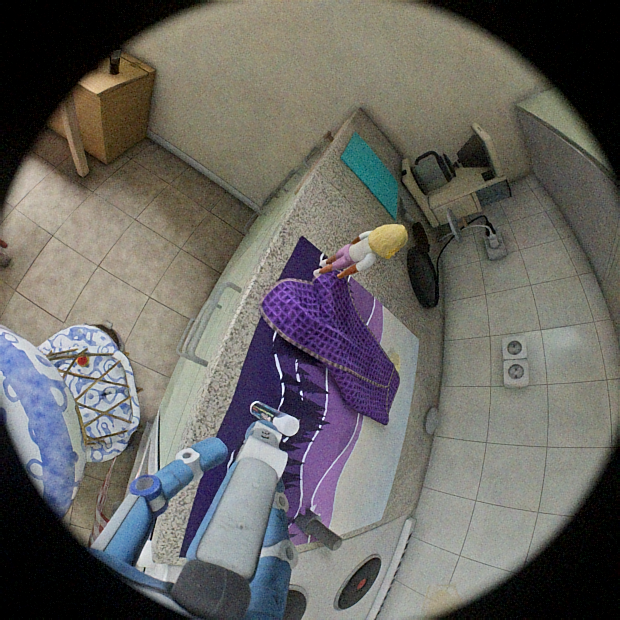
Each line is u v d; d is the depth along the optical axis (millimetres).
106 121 479
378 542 303
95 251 663
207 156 942
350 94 561
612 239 186
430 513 369
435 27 267
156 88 565
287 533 85
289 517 197
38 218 462
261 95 618
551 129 248
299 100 621
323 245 312
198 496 145
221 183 1104
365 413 295
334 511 240
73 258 591
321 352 256
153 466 299
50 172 475
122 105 490
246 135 805
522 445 308
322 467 244
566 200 340
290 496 206
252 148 868
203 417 171
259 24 353
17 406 93
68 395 162
